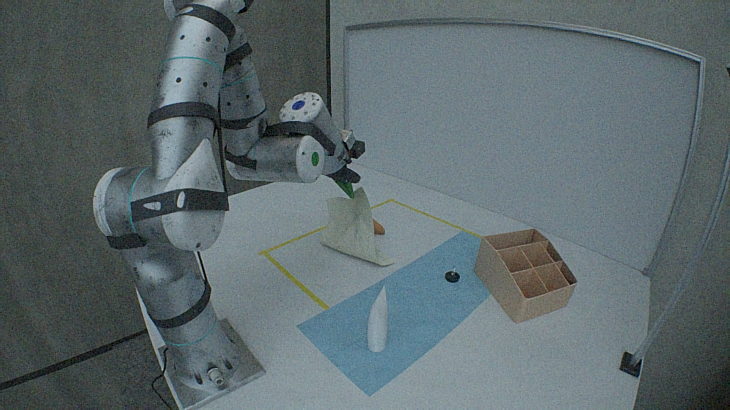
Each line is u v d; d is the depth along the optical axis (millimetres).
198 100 367
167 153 346
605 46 681
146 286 394
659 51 539
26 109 738
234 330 649
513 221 1150
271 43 1495
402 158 1515
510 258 782
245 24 1354
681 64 493
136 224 344
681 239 657
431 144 1362
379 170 1658
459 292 795
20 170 792
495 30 955
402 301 774
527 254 792
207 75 373
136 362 1283
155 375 1238
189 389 484
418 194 1386
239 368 552
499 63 999
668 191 656
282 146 603
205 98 376
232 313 720
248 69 538
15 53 590
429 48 1193
